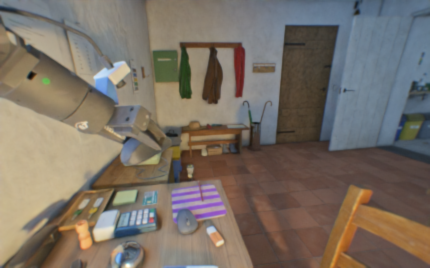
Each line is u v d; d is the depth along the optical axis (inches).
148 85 99.50
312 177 90.78
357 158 111.37
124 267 16.47
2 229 18.91
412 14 106.79
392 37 107.44
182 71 110.57
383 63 111.20
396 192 77.79
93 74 37.97
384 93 117.32
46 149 24.71
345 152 120.91
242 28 114.25
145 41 97.42
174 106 122.22
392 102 122.21
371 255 50.46
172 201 27.37
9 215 19.59
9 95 6.61
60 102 7.42
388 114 124.45
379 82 114.45
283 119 135.30
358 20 101.27
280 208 69.14
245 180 89.61
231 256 18.53
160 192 29.80
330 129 143.05
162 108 121.57
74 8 33.64
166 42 110.76
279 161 109.81
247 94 126.43
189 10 107.59
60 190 26.88
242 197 76.42
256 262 48.63
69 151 29.37
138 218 22.26
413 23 108.26
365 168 98.72
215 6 108.83
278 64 123.54
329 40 123.46
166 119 123.94
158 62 107.88
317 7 116.63
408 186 82.11
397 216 16.95
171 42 111.14
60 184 26.93
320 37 122.10
